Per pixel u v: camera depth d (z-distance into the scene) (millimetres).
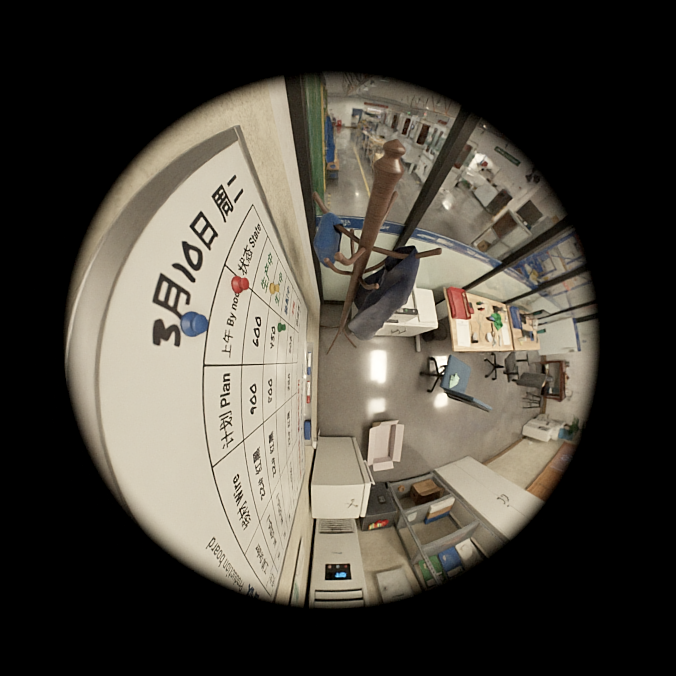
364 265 403
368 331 743
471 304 1136
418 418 1634
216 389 140
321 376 1730
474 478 969
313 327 1226
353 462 1066
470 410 1626
